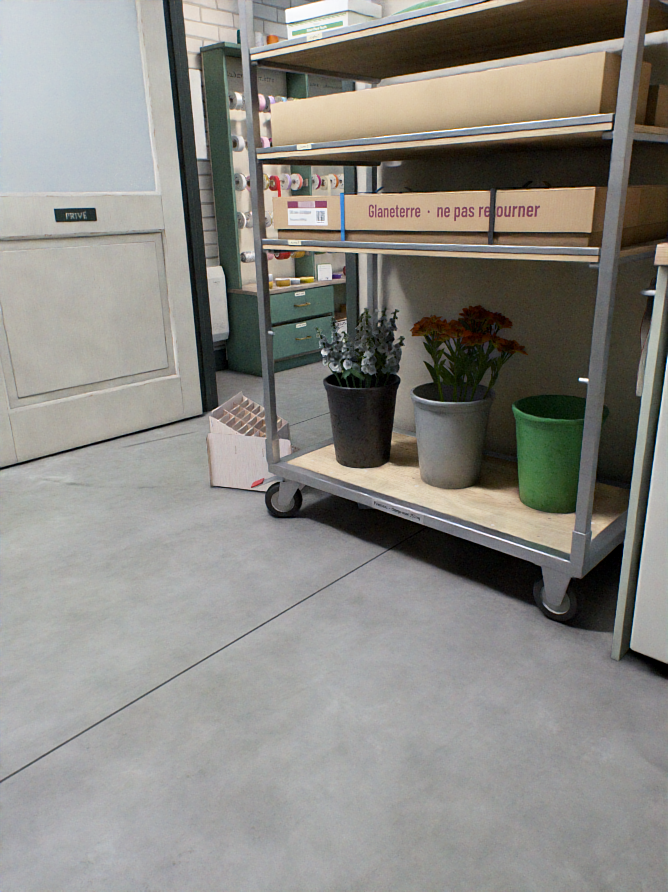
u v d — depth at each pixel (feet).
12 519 7.786
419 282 7.856
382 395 6.968
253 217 6.664
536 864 3.667
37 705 4.907
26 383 9.227
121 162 9.525
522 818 3.929
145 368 10.398
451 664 5.197
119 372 10.118
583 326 6.728
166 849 3.803
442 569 6.503
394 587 6.227
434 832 3.855
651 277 6.208
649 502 4.663
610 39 5.801
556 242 4.851
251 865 3.698
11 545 7.197
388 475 7.075
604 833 3.833
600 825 3.880
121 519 7.707
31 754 4.480
